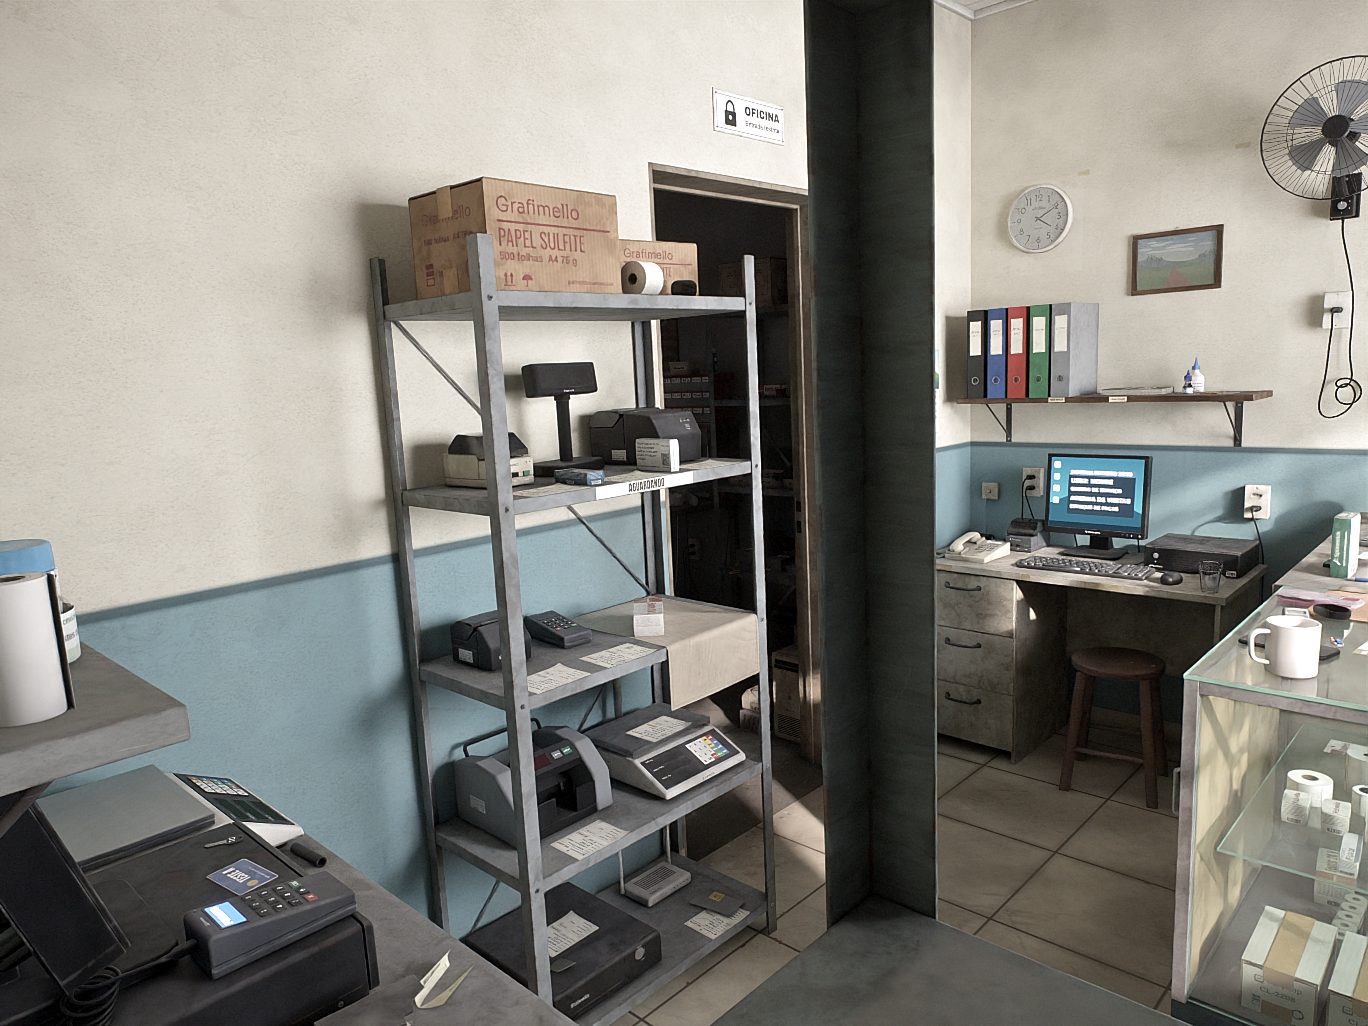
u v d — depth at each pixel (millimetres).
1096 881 2693
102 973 997
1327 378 3104
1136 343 3499
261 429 1835
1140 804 3131
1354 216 2982
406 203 2023
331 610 1969
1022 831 2993
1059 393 3451
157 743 526
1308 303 3110
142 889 1207
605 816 2184
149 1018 957
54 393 1580
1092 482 3507
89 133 1588
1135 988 2237
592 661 2063
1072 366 3429
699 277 4953
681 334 5105
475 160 2139
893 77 355
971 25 3750
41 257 1552
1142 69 3348
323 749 1980
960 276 3847
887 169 362
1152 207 3393
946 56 3631
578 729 2503
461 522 2186
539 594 2371
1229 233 3237
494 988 1130
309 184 1867
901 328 368
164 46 1661
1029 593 3452
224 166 1749
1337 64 2962
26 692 513
